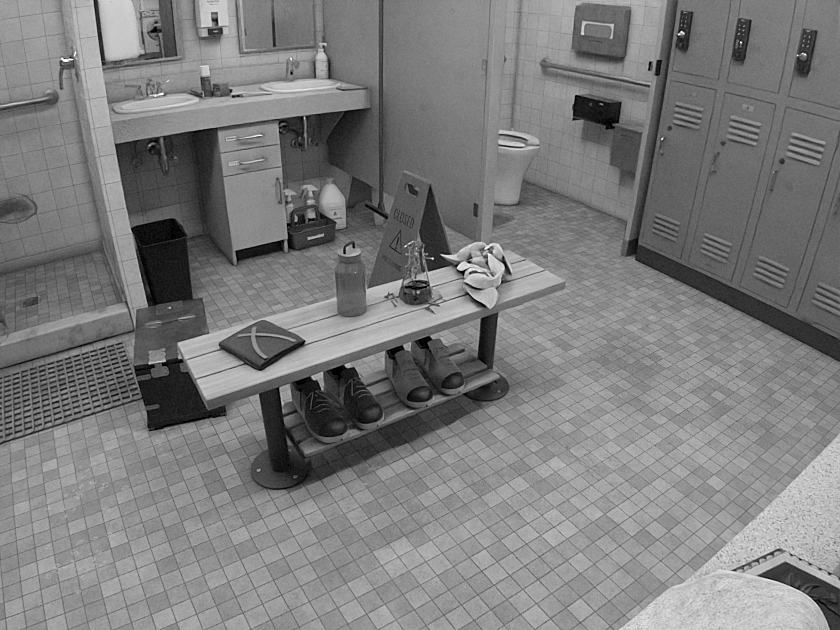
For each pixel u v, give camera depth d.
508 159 3.672
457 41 2.297
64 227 2.900
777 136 2.317
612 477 1.771
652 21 3.118
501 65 2.195
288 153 3.469
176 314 2.044
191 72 2.939
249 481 1.725
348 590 1.414
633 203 3.086
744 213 2.559
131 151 2.942
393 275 2.542
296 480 1.727
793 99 2.206
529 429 1.965
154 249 2.380
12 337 2.161
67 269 2.844
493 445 1.894
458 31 2.273
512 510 1.656
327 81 3.111
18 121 2.544
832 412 2.039
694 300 2.802
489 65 2.183
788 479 1.744
